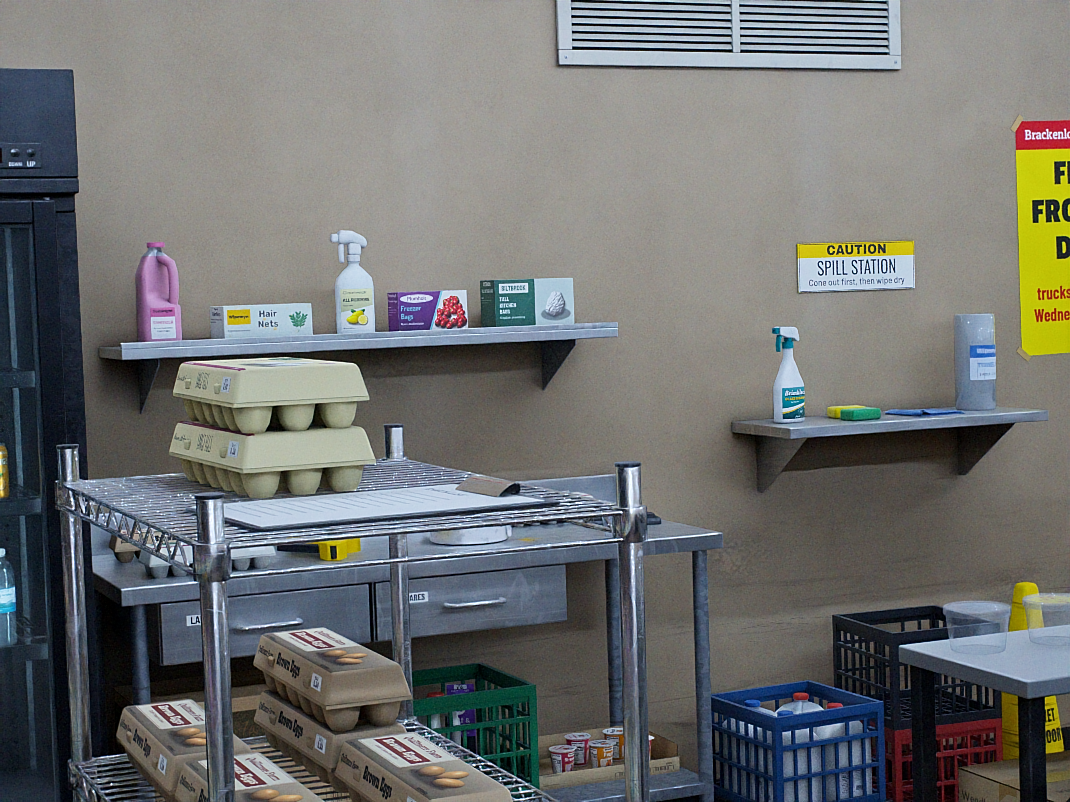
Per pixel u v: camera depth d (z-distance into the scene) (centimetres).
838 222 569.6
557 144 532.4
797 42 559.8
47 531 402.0
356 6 507.7
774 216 560.8
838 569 574.8
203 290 494.7
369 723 221.5
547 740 518.3
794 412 545.4
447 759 203.7
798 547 569.0
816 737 510.5
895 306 578.8
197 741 215.6
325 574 446.0
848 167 570.1
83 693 236.6
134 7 484.7
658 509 549.9
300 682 224.6
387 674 219.0
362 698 217.3
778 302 562.6
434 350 520.6
